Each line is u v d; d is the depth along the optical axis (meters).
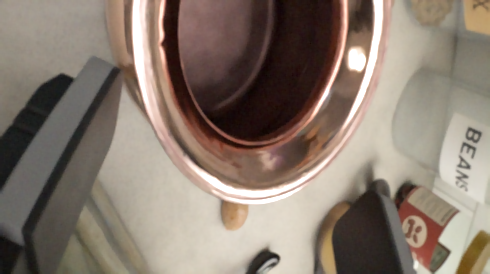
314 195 0.310
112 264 0.165
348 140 0.137
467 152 0.259
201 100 0.211
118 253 0.219
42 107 0.050
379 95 0.310
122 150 0.196
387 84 0.311
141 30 0.080
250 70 0.223
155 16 0.081
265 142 0.132
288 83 0.197
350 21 0.129
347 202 0.335
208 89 0.211
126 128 0.193
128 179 0.205
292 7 0.197
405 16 0.292
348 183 0.333
